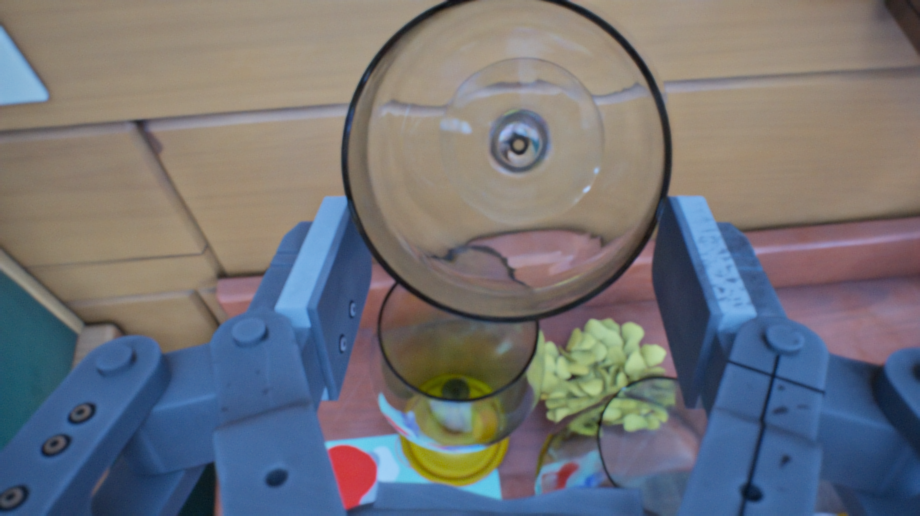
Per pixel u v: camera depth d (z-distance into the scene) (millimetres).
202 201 403
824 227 512
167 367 94
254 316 97
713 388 98
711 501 64
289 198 411
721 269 103
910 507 88
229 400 84
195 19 289
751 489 66
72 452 78
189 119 346
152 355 91
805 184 468
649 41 332
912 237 512
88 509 78
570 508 72
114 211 402
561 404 480
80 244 428
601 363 515
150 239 432
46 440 79
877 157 448
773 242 503
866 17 333
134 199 394
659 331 545
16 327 429
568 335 541
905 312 558
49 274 454
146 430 91
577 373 513
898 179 476
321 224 119
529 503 72
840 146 431
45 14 276
